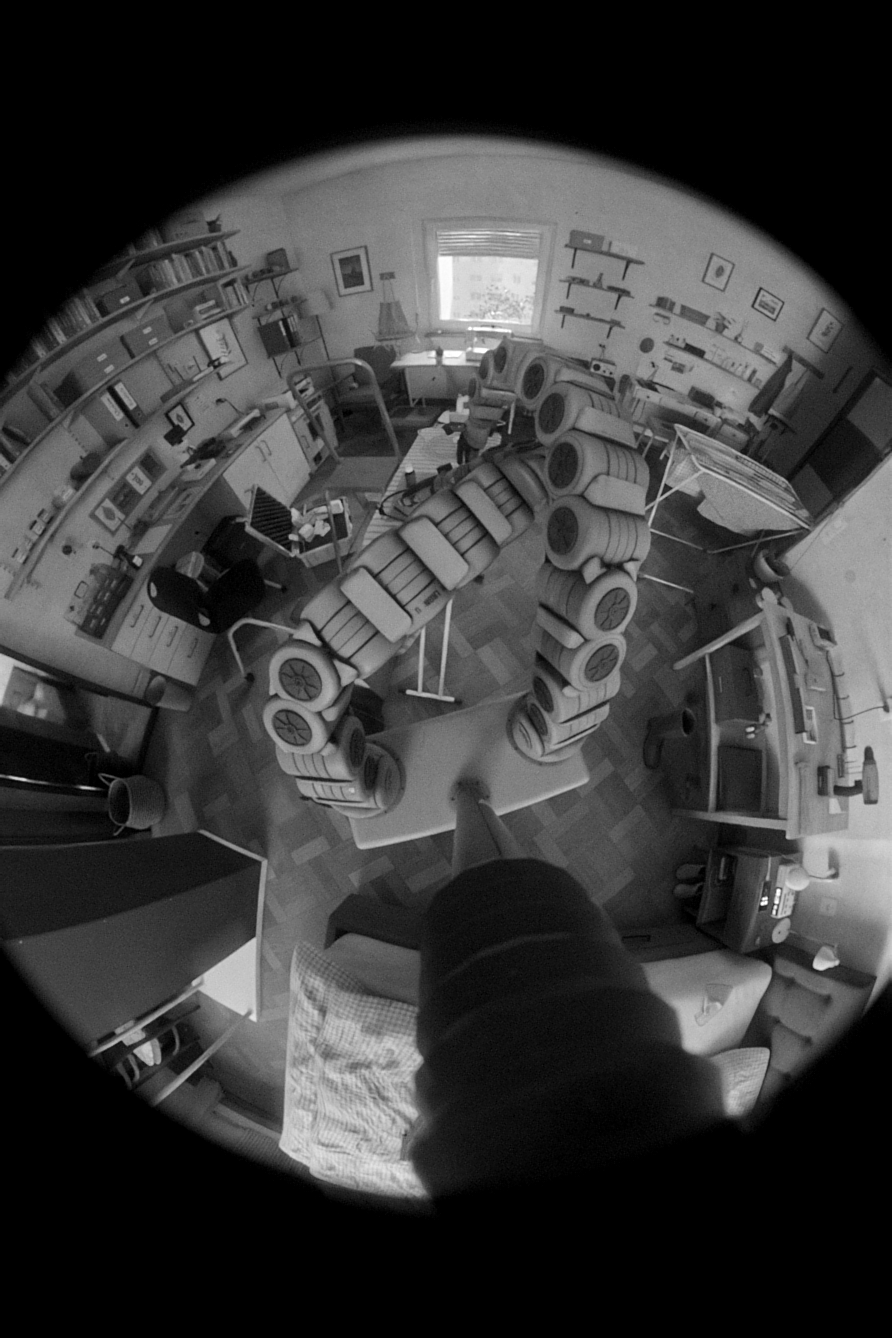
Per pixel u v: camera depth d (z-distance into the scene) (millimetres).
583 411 223
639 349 1565
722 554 1939
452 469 524
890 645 461
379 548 270
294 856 1260
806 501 1815
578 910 62
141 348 548
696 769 1364
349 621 288
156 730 1487
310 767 370
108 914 355
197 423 1320
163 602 975
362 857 1272
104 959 266
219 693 1580
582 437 226
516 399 2492
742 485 996
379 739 641
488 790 593
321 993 562
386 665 1484
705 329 1149
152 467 1141
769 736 1122
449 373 2300
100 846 604
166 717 1521
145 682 1498
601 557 276
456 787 596
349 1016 484
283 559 1934
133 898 484
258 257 766
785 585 1092
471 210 715
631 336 1534
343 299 1555
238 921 926
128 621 1004
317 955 656
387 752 614
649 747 1380
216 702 1559
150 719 1469
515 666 1608
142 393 813
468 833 191
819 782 586
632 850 1239
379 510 792
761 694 1172
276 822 1322
